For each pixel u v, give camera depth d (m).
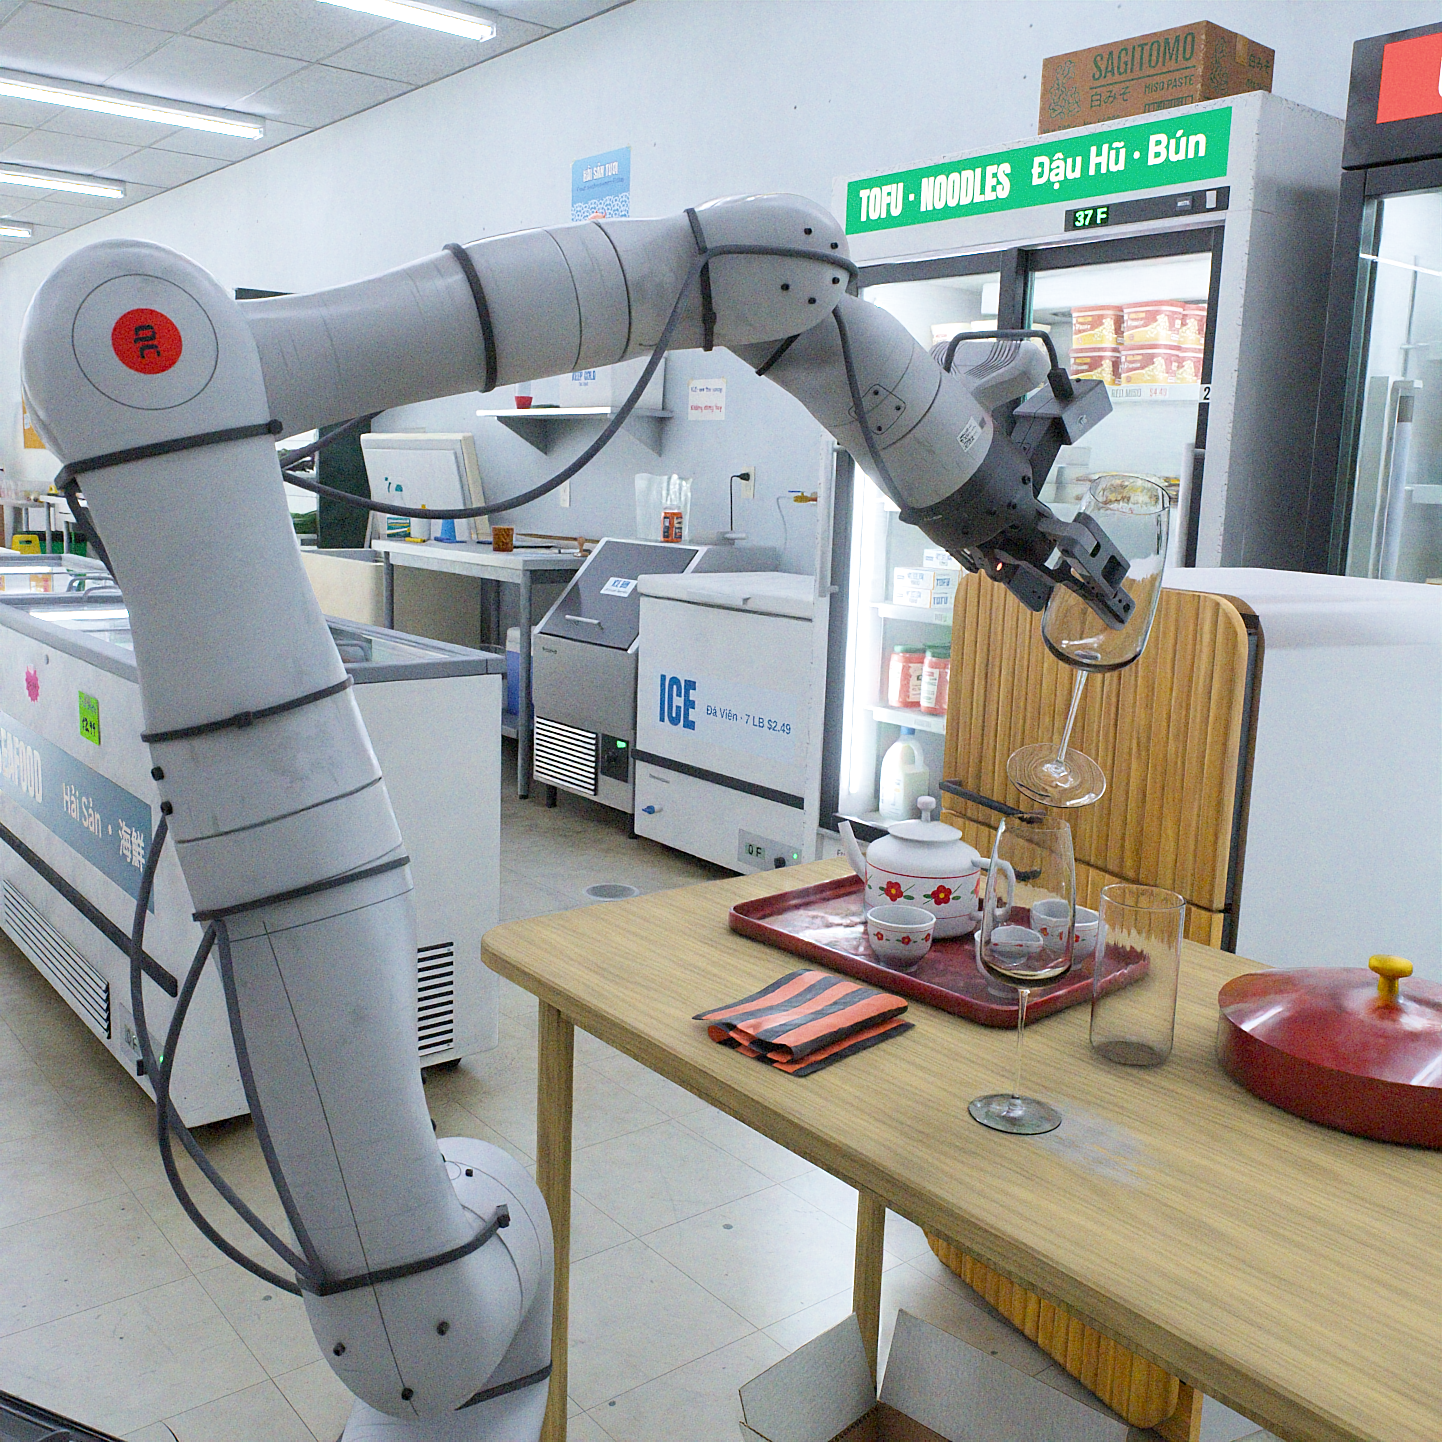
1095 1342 1.880
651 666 4.472
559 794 5.352
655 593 4.422
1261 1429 1.856
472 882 2.778
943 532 0.830
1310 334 2.886
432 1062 2.780
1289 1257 0.907
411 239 6.986
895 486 0.787
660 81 5.348
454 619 6.354
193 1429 1.794
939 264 3.313
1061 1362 1.944
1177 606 1.694
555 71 5.893
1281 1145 1.062
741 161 5.020
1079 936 1.395
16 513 13.653
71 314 0.544
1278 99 2.695
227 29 5.976
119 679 2.556
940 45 4.272
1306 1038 1.116
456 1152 0.661
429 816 2.696
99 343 0.545
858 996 1.269
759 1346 2.003
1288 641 1.650
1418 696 1.766
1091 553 0.826
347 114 7.373
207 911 0.582
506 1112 2.703
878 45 4.469
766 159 4.917
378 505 0.657
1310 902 1.737
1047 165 3.049
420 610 6.242
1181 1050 1.235
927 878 1.471
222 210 8.913
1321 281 2.883
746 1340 2.016
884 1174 1.008
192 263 0.569
